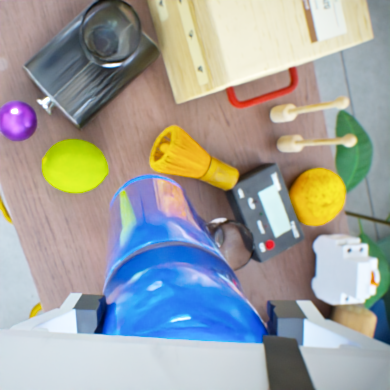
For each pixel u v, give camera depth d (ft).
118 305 0.456
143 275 0.478
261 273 1.650
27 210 1.428
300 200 1.567
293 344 0.300
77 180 1.260
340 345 0.343
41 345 0.328
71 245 1.473
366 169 2.452
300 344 0.410
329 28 1.141
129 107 1.470
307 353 0.292
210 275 0.460
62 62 1.321
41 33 1.382
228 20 1.077
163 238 0.565
